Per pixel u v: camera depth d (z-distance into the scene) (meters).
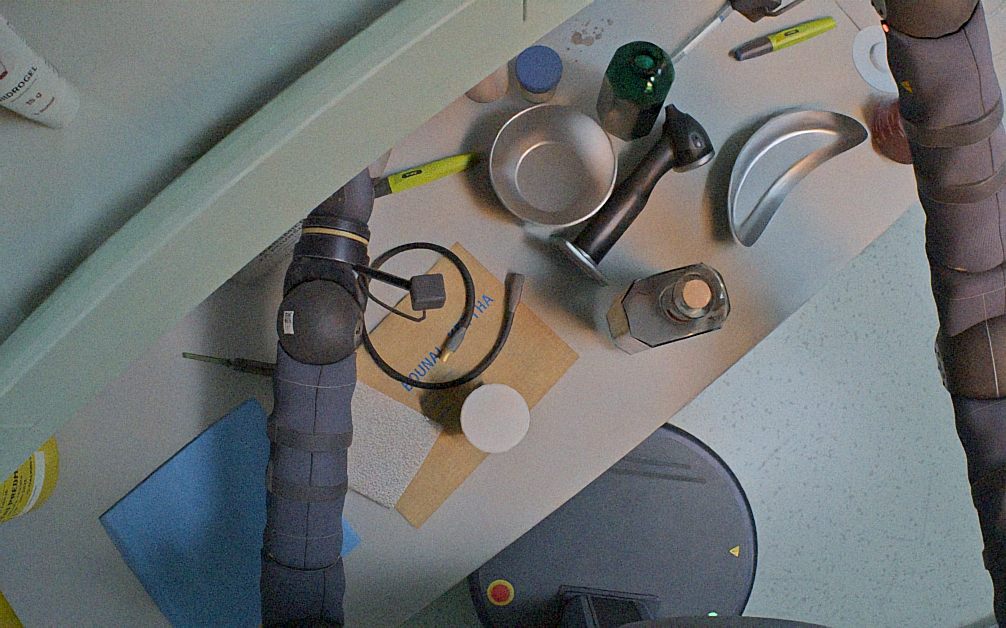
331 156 0.342
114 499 0.834
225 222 0.321
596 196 0.826
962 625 1.658
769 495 1.705
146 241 0.295
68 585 0.823
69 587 0.823
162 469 0.835
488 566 1.442
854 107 0.871
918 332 1.737
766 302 0.849
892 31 0.437
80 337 0.305
